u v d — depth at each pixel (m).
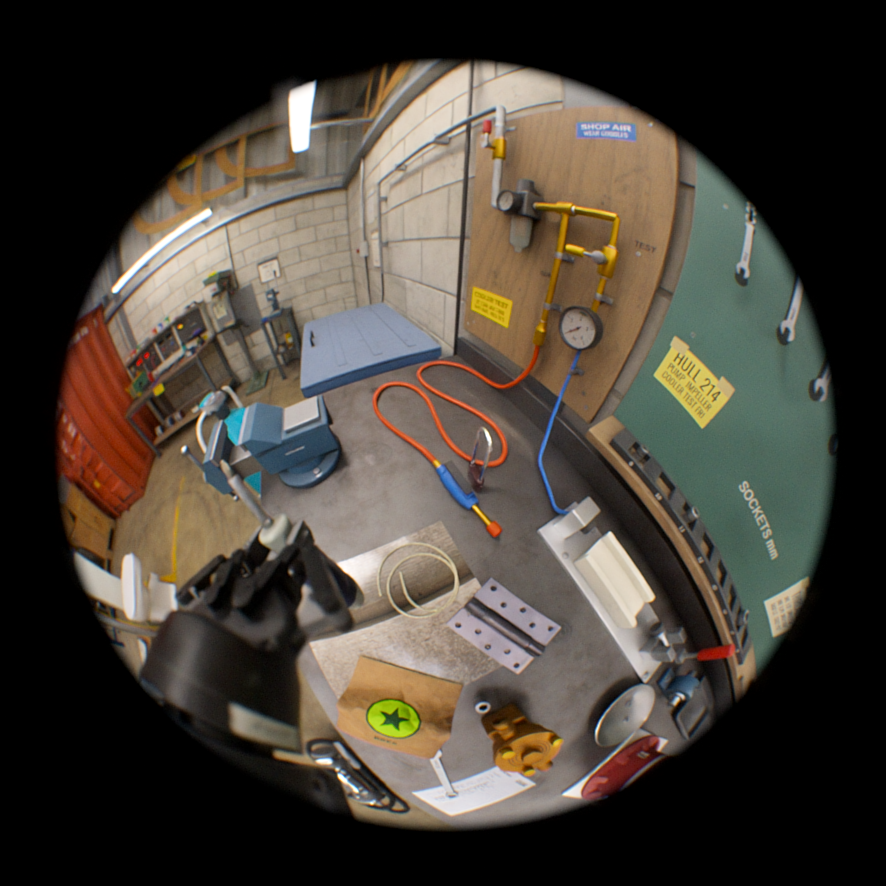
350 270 2.073
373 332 0.866
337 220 1.478
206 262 0.870
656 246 0.131
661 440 0.268
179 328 1.061
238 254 1.103
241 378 2.200
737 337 0.088
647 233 0.128
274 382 2.202
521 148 0.146
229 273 1.151
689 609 0.184
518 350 0.520
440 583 0.314
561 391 0.419
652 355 0.236
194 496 1.157
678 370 0.202
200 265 0.834
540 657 0.226
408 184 0.513
